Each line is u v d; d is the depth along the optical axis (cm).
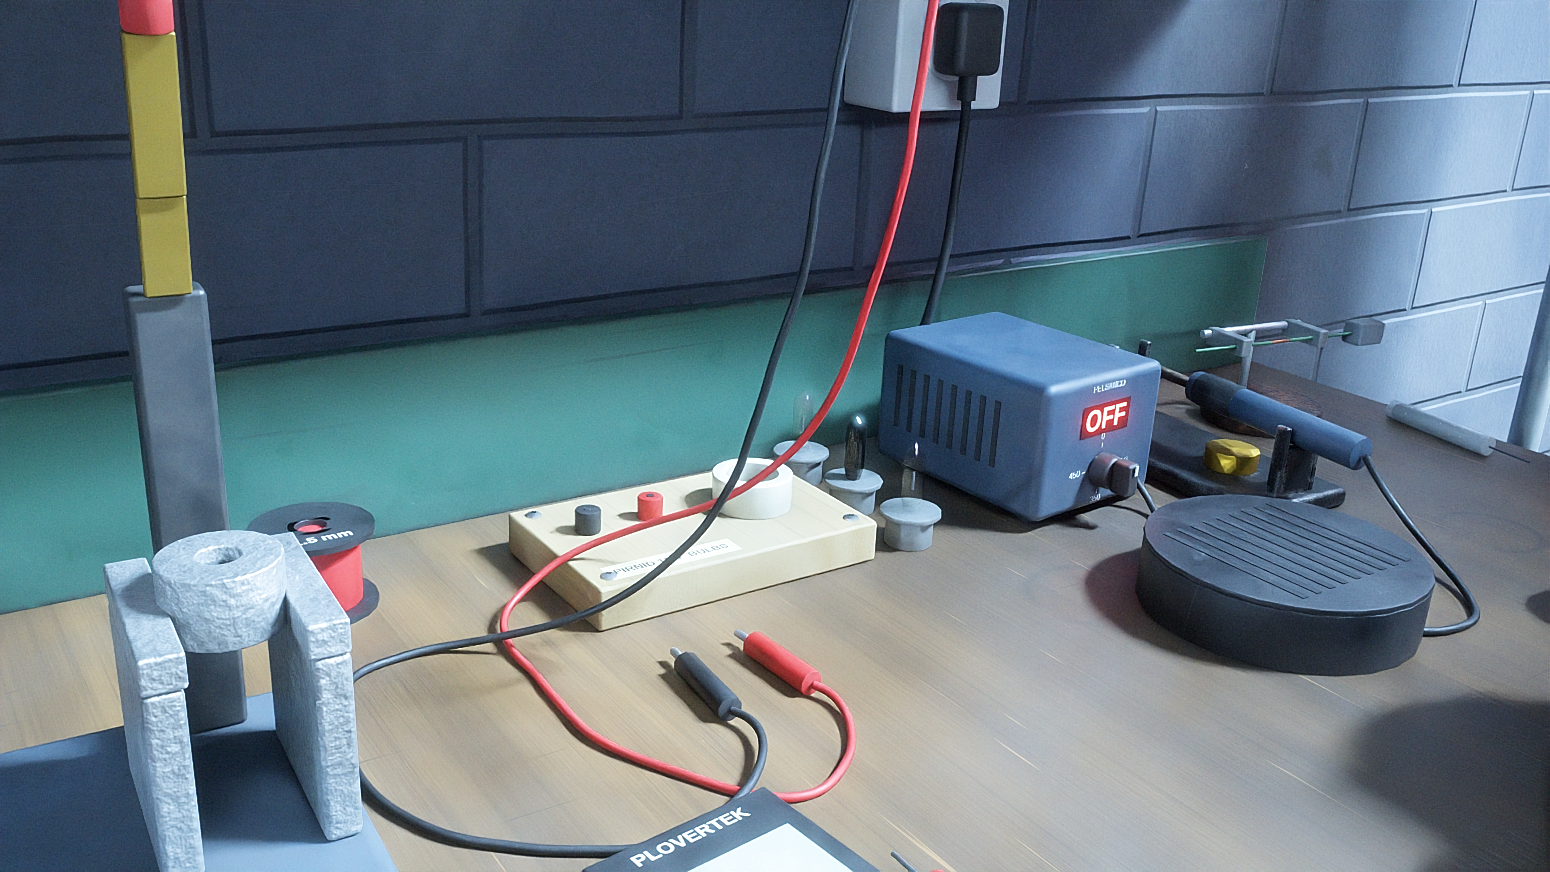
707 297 81.8
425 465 71.4
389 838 47.7
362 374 67.9
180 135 34.3
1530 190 132.1
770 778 52.1
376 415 69.0
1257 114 105.5
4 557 61.1
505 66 70.4
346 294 69.3
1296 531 68.4
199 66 62.2
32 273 60.9
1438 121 119.7
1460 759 55.5
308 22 64.3
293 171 66.0
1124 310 99.1
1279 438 77.4
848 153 84.5
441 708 55.8
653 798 50.6
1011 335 81.2
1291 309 115.9
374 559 68.5
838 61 48.2
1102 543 74.2
